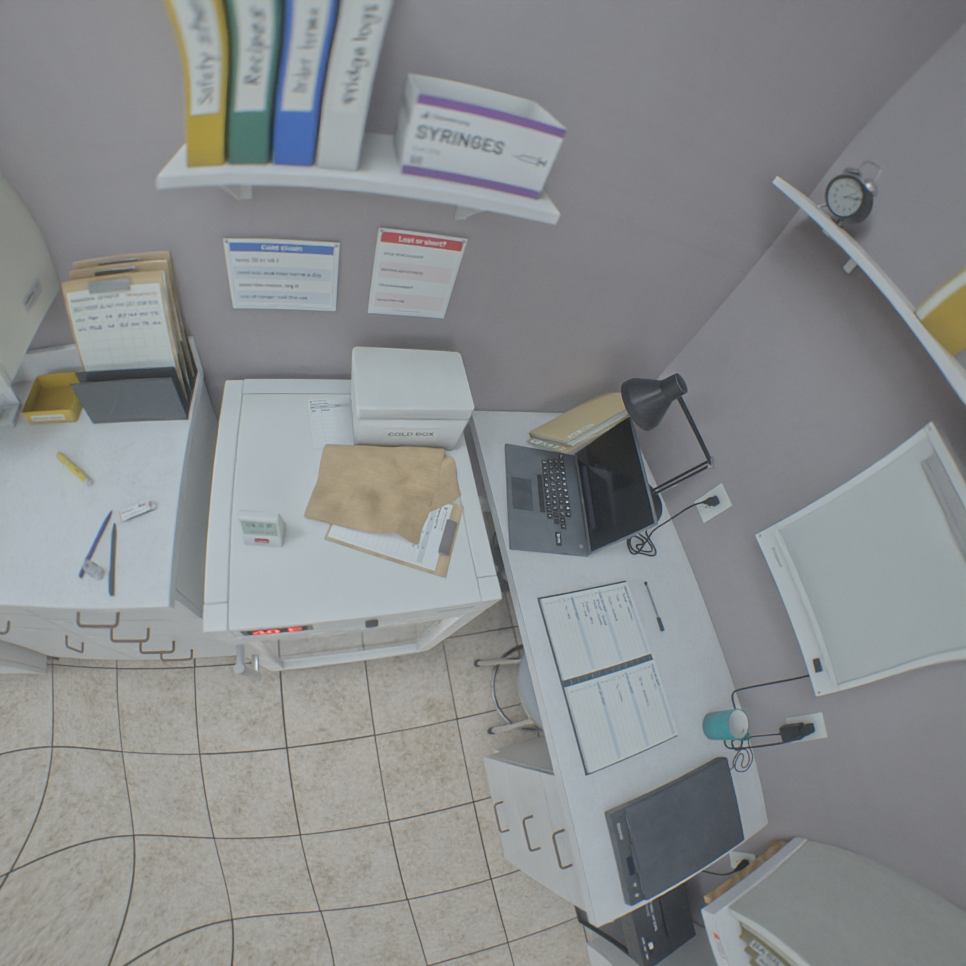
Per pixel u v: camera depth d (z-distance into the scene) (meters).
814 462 0.838
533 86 0.529
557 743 0.849
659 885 0.677
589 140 0.624
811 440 0.843
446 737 1.437
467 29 0.430
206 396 0.929
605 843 0.751
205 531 0.891
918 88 0.508
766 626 0.956
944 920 0.501
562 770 0.820
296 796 1.194
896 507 0.600
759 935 0.548
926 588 0.527
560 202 0.730
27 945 0.776
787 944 0.491
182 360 0.771
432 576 0.815
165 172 0.378
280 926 0.912
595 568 1.106
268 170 0.421
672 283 0.958
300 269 0.740
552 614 0.992
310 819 1.167
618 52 0.475
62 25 0.330
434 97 0.407
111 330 0.640
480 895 1.155
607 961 0.904
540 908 1.160
